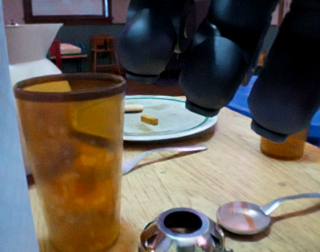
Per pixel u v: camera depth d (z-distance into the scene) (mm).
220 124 526
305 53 63
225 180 337
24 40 307
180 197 304
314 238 241
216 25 77
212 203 293
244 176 345
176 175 349
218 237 214
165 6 77
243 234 248
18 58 307
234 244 237
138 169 363
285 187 320
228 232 251
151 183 331
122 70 5607
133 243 239
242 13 72
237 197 303
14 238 106
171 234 207
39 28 324
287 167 366
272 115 59
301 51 63
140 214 276
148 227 223
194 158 393
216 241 240
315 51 63
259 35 73
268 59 66
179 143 442
